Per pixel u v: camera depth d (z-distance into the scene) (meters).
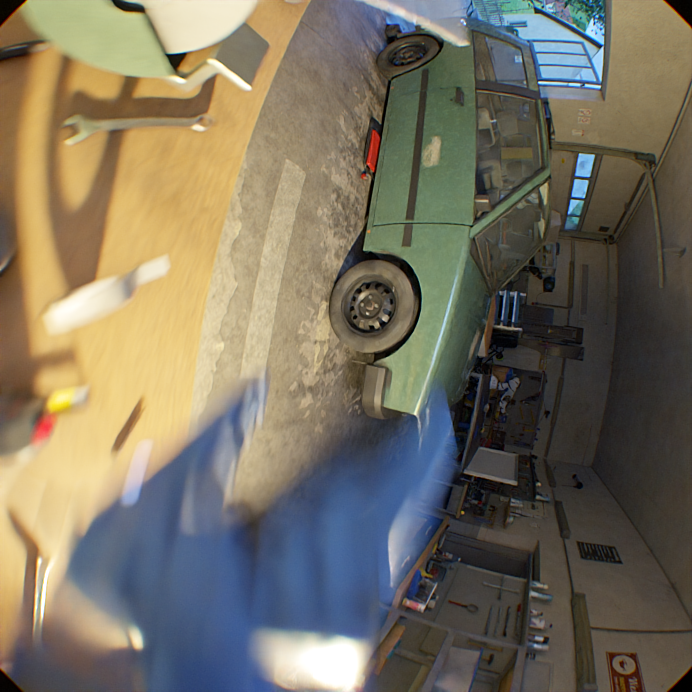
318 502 0.054
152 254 0.275
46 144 0.154
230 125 0.314
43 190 0.166
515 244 5.829
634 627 1.290
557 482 5.391
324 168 1.868
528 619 1.669
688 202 2.535
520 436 7.576
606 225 5.953
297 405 2.005
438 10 3.541
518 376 7.771
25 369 0.180
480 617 1.875
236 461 0.096
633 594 1.731
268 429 1.798
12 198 0.144
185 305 0.320
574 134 3.664
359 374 2.668
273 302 1.699
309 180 1.769
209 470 0.079
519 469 6.092
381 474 0.076
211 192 0.318
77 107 0.164
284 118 1.487
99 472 0.245
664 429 3.158
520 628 1.675
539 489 5.001
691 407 2.496
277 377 1.810
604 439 6.056
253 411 0.110
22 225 0.159
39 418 0.160
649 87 1.985
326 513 0.052
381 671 1.365
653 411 3.684
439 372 1.827
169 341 0.309
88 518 0.050
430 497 0.071
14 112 0.116
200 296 0.335
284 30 0.329
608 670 0.963
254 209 1.467
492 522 3.617
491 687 1.143
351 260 2.309
